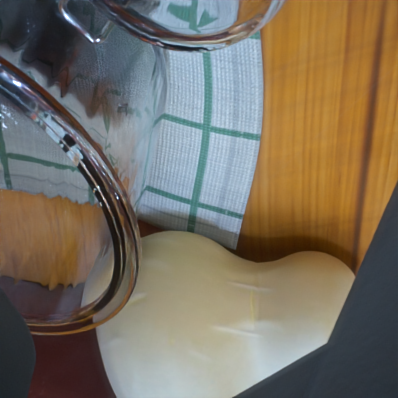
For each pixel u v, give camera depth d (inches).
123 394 16.30
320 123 14.84
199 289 15.90
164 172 16.78
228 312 15.93
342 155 15.15
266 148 15.61
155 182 17.03
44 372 19.91
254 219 16.90
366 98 14.20
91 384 19.64
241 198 16.55
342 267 16.14
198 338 15.67
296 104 14.75
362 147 14.89
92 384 19.63
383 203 15.56
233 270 16.33
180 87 15.24
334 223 16.27
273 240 17.11
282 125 15.14
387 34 13.31
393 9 13.00
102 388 19.56
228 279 16.19
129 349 15.84
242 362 16.07
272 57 14.28
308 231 16.64
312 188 15.88
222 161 16.08
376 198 15.54
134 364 15.83
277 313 15.77
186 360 15.64
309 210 16.27
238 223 17.02
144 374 15.79
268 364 16.10
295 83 14.47
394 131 14.45
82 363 19.98
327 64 14.02
